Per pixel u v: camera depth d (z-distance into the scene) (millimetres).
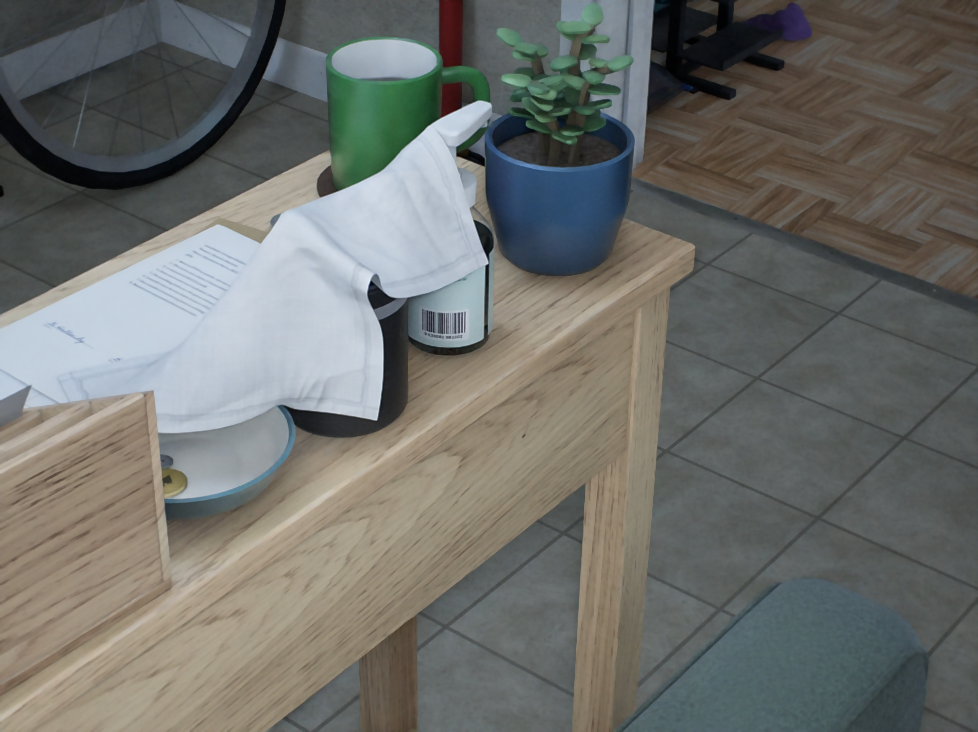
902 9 3815
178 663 1029
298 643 1117
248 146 3242
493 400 1177
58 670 943
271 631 1090
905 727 1294
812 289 2865
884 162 3231
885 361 2697
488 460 1218
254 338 1053
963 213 3080
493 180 1258
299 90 3431
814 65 3571
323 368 1077
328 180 1383
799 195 3123
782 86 3488
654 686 2118
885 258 2950
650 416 1372
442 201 1126
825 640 1276
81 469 911
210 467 1078
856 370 2676
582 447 1314
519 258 1278
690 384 2639
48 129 3286
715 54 3456
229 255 1287
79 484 914
